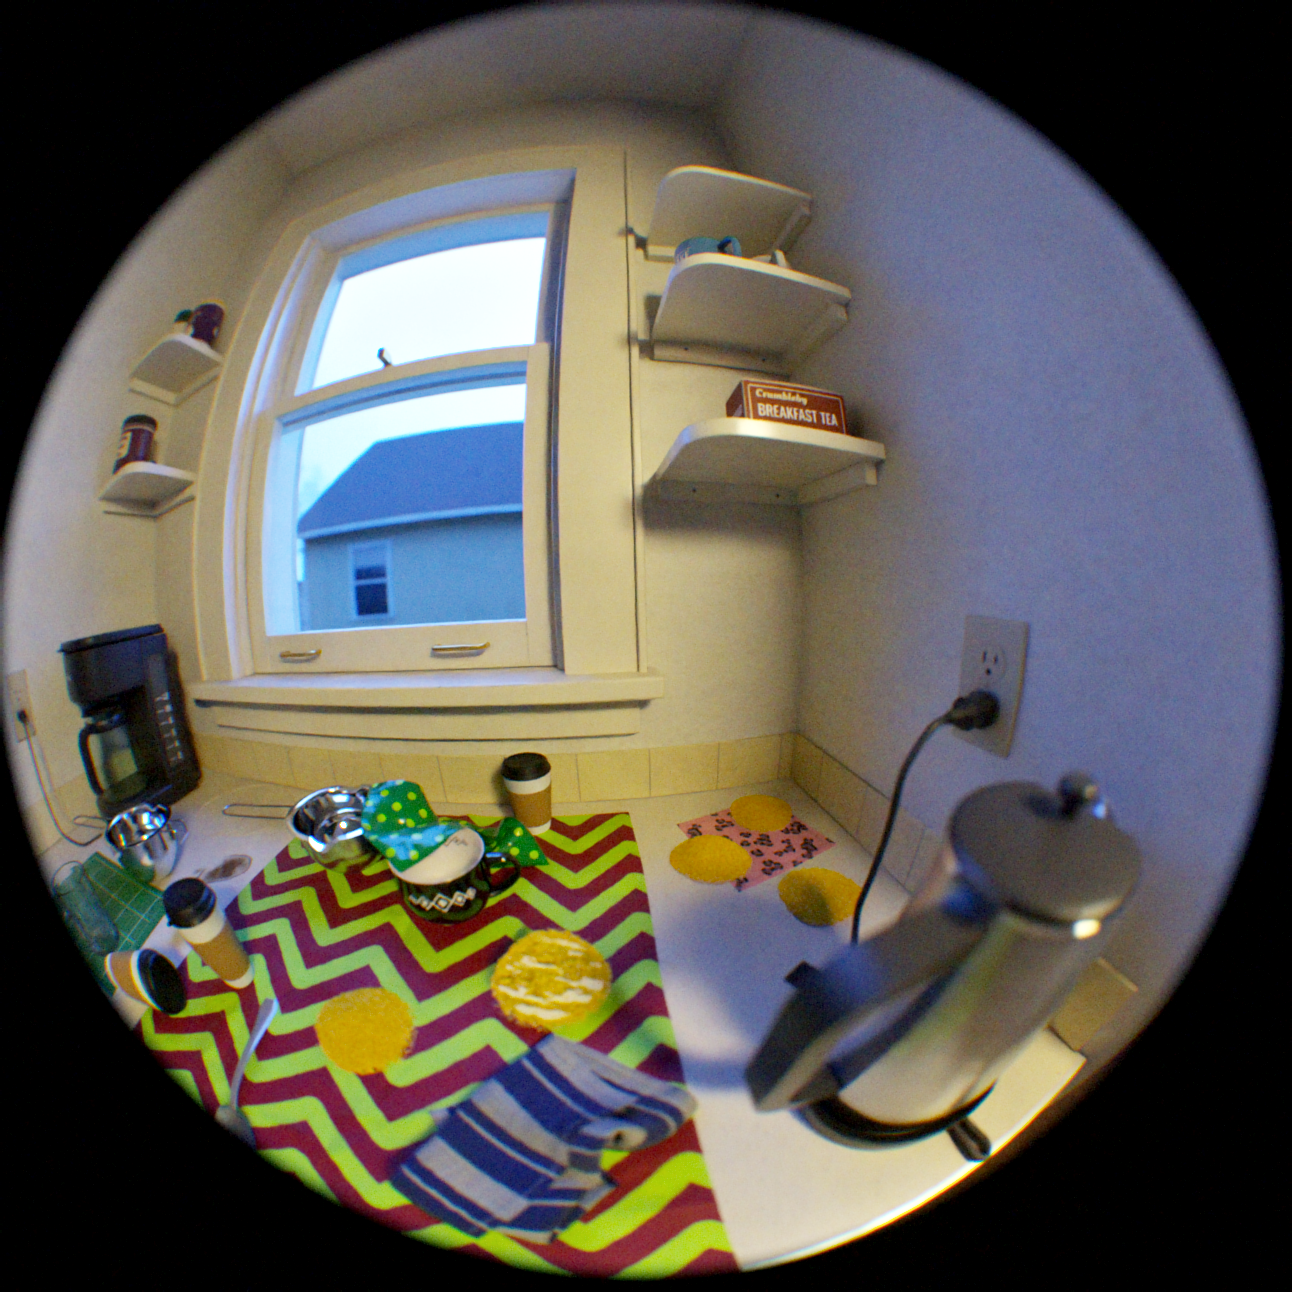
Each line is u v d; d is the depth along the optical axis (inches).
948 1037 2.61
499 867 15.26
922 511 12.40
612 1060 6.64
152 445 10.88
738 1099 4.99
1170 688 2.88
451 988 8.67
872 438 14.55
